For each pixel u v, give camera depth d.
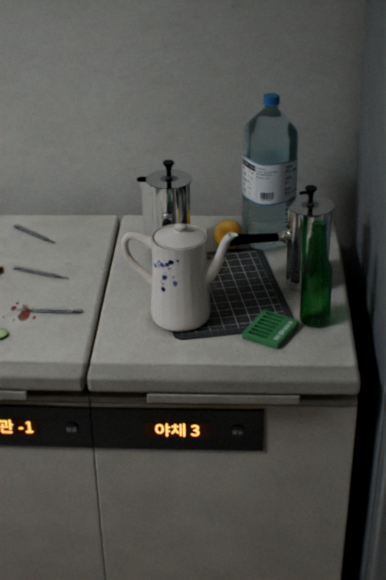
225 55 2.194
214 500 1.954
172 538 2.009
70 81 2.237
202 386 1.786
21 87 2.248
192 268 1.833
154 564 2.047
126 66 2.215
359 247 2.200
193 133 2.286
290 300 1.985
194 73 2.217
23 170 2.348
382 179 1.839
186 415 1.851
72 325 1.923
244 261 2.108
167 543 2.016
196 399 1.801
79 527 2.005
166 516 1.980
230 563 2.037
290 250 1.987
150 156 2.318
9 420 1.875
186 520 1.983
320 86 2.219
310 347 1.851
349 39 2.163
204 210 2.379
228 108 2.254
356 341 2.239
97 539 2.019
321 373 1.784
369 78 2.022
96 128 2.290
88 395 1.850
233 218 2.273
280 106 2.246
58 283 2.051
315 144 2.286
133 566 2.052
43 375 1.794
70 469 1.932
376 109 1.919
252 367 1.803
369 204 2.029
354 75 2.202
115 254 2.149
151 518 1.984
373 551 1.879
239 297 1.992
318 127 2.266
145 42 2.187
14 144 2.317
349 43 2.167
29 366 1.814
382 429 1.836
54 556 2.049
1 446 1.912
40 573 2.076
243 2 2.134
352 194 2.343
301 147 2.292
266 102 2.032
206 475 1.924
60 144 2.312
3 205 2.394
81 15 2.162
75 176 2.350
